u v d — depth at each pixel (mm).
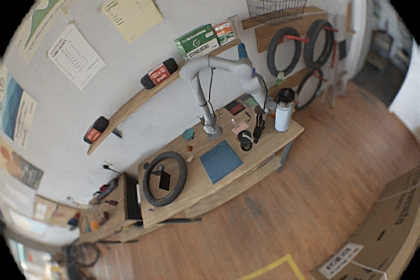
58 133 466
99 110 553
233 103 906
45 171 513
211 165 700
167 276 1071
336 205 864
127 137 766
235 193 1103
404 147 537
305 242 837
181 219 993
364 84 1234
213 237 1192
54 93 336
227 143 731
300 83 1079
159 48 498
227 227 1201
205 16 459
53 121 408
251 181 1104
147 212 700
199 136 864
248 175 1144
